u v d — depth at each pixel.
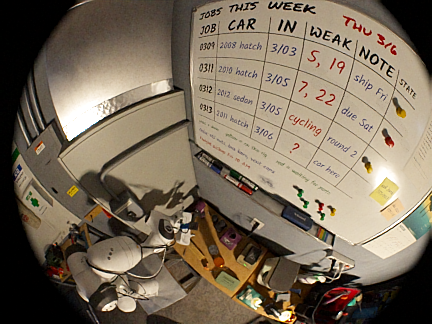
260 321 0.564
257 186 0.455
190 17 0.230
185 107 0.517
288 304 0.392
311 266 0.533
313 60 0.152
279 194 0.404
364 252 0.206
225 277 0.551
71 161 0.173
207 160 0.539
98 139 0.253
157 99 0.384
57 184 0.245
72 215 0.398
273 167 0.364
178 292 0.427
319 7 0.064
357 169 0.185
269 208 0.400
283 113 0.261
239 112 0.342
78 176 0.208
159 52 0.302
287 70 0.199
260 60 0.221
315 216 0.335
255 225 0.611
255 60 0.227
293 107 0.237
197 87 0.390
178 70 0.415
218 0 0.148
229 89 0.319
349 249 0.271
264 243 0.759
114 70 0.214
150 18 0.177
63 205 0.317
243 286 0.550
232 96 0.326
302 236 0.446
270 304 0.383
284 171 0.343
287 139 0.289
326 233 0.307
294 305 0.367
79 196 0.442
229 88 0.317
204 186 0.854
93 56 0.122
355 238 0.231
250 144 0.378
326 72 0.149
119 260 0.158
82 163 0.217
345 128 0.176
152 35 0.234
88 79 0.152
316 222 0.339
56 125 0.209
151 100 0.367
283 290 0.373
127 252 0.198
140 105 0.340
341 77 0.133
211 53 0.279
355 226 0.224
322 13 0.071
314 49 0.137
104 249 0.143
